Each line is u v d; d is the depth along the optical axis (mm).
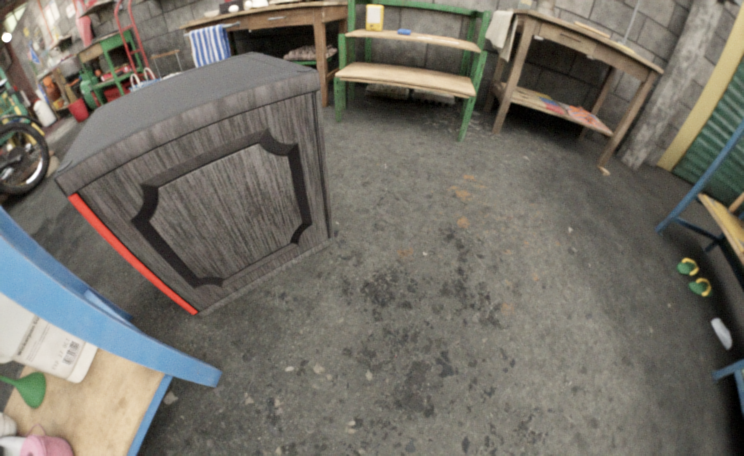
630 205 925
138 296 598
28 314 186
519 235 778
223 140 352
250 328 569
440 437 412
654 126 939
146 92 398
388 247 743
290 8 1010
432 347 547
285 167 467
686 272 615
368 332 574
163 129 279
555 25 753
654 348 459
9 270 102
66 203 894
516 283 656
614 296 601
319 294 639
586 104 1251
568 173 1065
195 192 374
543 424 400
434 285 658
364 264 702
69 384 255
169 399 429
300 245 651
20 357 159
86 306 189
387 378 501
